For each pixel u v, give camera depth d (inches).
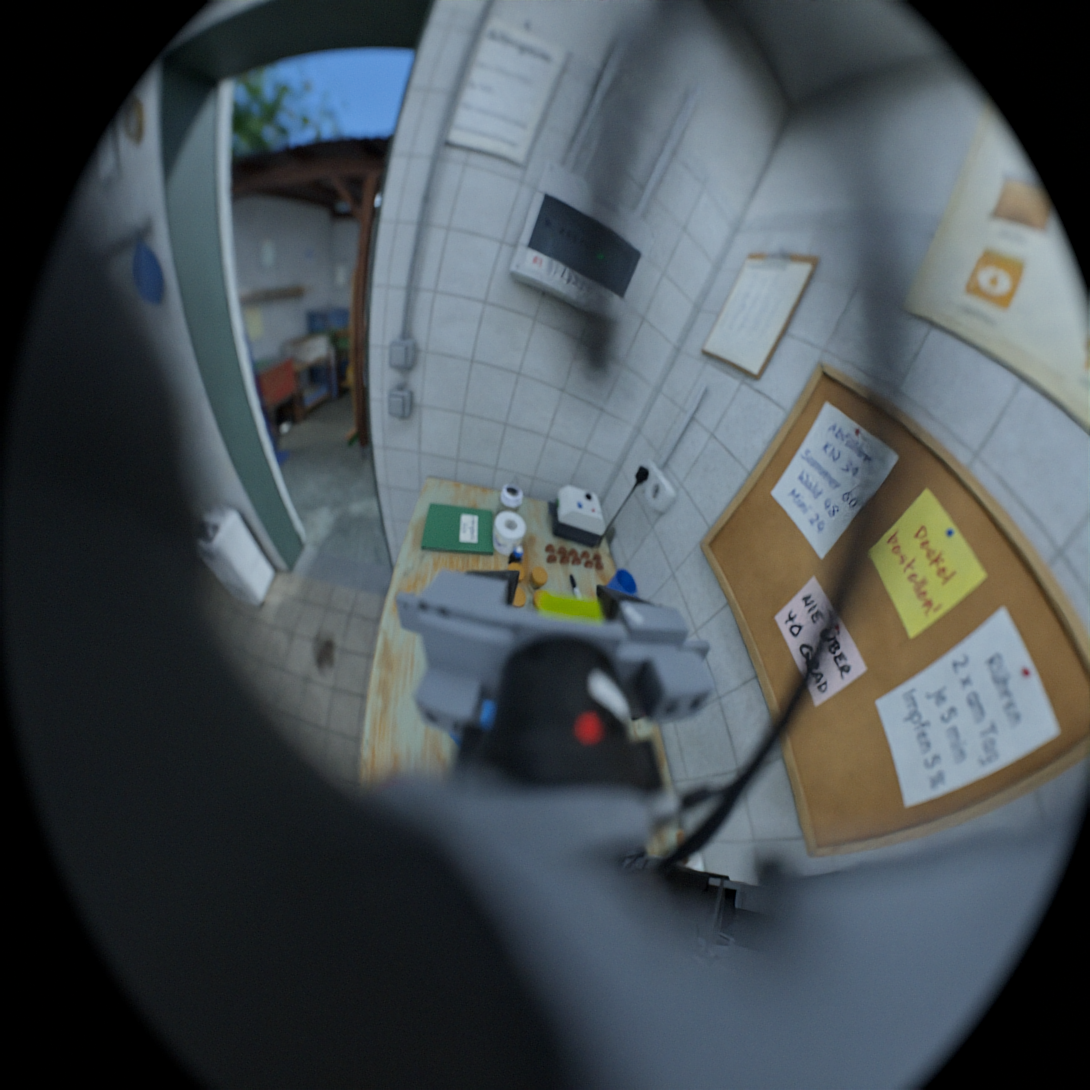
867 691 3.78
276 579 28.02
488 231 10.98
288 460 44.29
